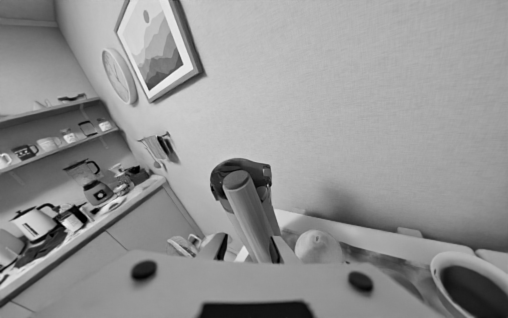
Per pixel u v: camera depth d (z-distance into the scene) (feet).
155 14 1.249
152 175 4.154
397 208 1.063
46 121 2.976
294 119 1.168
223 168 0.693
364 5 0.642
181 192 3.720
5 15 2.255
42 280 1.918
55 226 2.679
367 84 0.806
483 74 0.535
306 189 1.469
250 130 1.462
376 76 0.764
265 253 0.469
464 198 0.787
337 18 0.723
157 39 1.400
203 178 2.565
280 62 1.001
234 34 1.055
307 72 0.947
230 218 0.698
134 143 3.919
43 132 2.937
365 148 0.989
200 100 1.614
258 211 0.408
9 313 1.585
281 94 1.119
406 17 0.587
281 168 1.502
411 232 0.882
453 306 0.435
